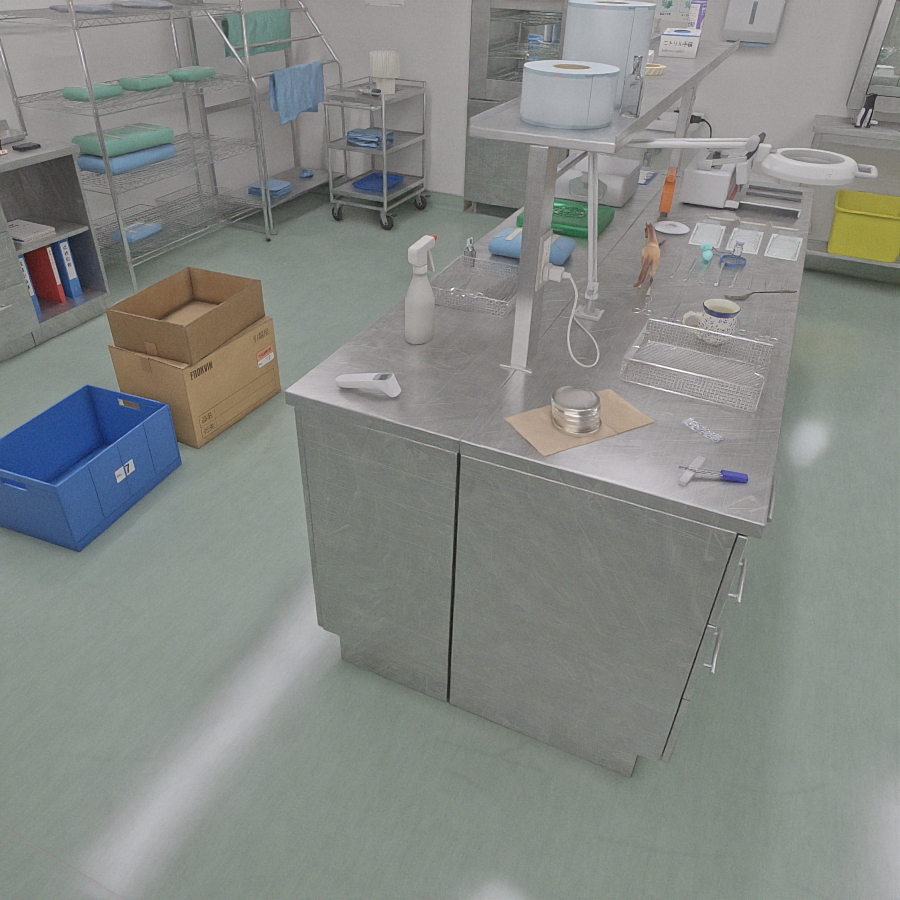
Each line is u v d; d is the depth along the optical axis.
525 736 1.861
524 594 1.597
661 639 1.496
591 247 1.825
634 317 1.948
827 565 2.410
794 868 1.610
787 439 3.026
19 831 1.633
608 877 1.585
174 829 1.645
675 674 1.530
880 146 3.880
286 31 4.873
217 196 4.775
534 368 1.689
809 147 4.331
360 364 1.693
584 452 1.423
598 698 1.671
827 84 4.138
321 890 1.548
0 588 2.231
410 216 5.334
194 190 4.580
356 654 2.000
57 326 3.614
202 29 4.604
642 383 1.654
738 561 1.322
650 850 1.634
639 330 1.882
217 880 1.559
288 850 1.614
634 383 1.653
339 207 5.164
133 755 1.791
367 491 1.639
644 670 1.563
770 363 1.751
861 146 4.221
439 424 1.492
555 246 2.231
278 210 5.370
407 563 1.709
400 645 1.889
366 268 4.472
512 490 1.458
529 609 1.615
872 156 4.223
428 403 1.559
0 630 2.098
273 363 3.128
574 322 1.912
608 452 1.425
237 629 2.123
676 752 1.835
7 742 1.810
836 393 3.353
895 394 3.359
